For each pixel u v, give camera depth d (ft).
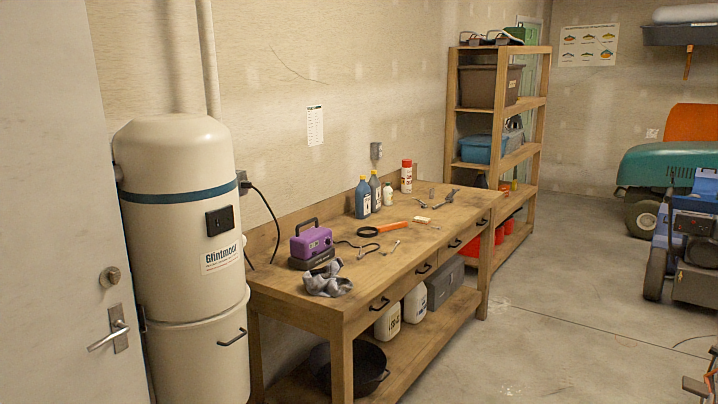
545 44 19.337
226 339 5.360
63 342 4.298
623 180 16.093
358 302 5.884
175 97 5.831
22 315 3.986
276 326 8.074
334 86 8.381
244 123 6.799
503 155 13.249
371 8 8.949
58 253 4.144
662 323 10.850
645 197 16.091
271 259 6.913
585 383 8.925
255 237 7.195
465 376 9.125
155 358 5.298
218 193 4.904
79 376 4.470
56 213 4.081
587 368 9.339
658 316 11.131
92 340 4.519
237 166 6.813
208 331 5.184
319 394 7.609
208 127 4.837
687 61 16.307
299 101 7.687
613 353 9.794
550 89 20.067
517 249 14.891
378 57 9.399
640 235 15.514
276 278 6.474
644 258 14.182
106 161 4.369
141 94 5.469
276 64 7.143
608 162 19.559
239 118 6.709
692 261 10.908
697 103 17.270
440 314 9.866
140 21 5.336
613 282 12.745
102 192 4.381
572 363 9.487
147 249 4.833
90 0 4.882
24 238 3.909
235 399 5.661
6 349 3.929
